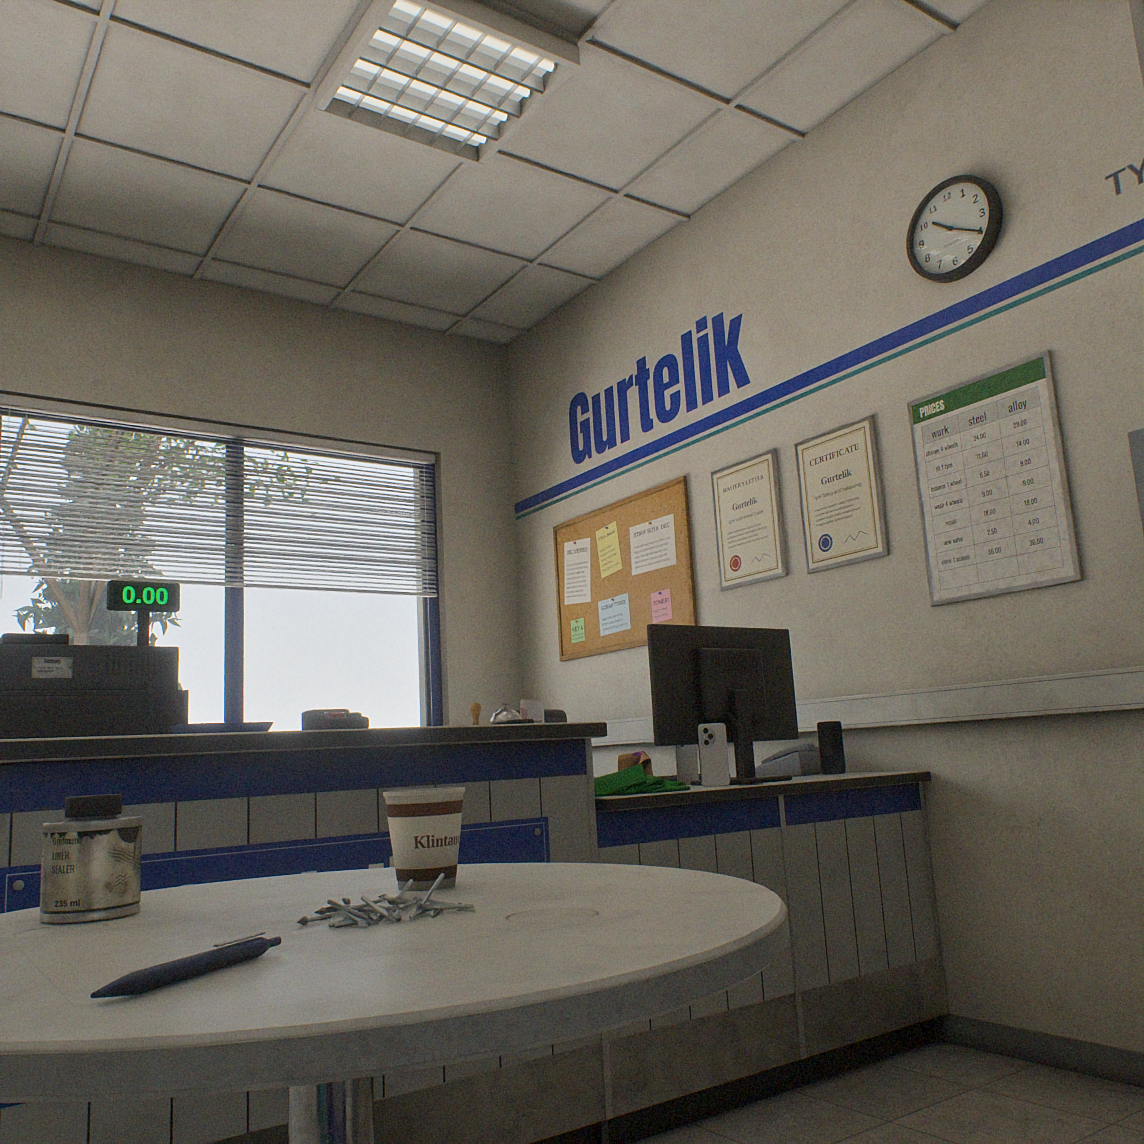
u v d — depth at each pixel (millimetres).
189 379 4146
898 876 2807
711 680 2740
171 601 2079
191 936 667
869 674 3118
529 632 4772
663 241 4087
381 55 2895
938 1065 2630
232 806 1820
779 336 3517
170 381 4100
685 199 3834
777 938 604
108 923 750
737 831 2496
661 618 3945
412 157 3476
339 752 1951
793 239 3487
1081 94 2652
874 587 3120
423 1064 427
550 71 3002
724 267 3773
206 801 1796
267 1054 411
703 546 3786
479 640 4713
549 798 2204
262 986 498
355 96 3065
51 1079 408
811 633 3322
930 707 2875
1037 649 2669
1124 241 2536
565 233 4035
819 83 3203
